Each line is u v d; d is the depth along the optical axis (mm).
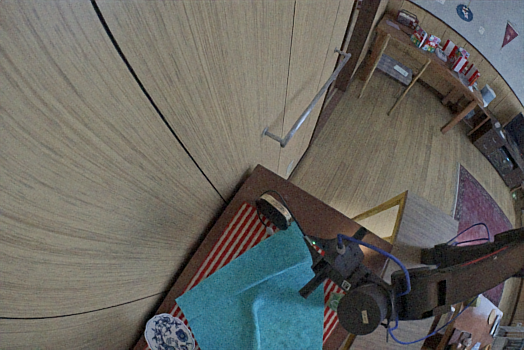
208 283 438
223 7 158
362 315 192
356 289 215
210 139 308
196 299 425
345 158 1644
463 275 165
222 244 480
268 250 473
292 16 277
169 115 201
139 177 208
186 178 306
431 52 1254
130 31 100
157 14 108
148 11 99
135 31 104
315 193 1539
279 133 645
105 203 173
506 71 777
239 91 299
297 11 277
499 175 1617
